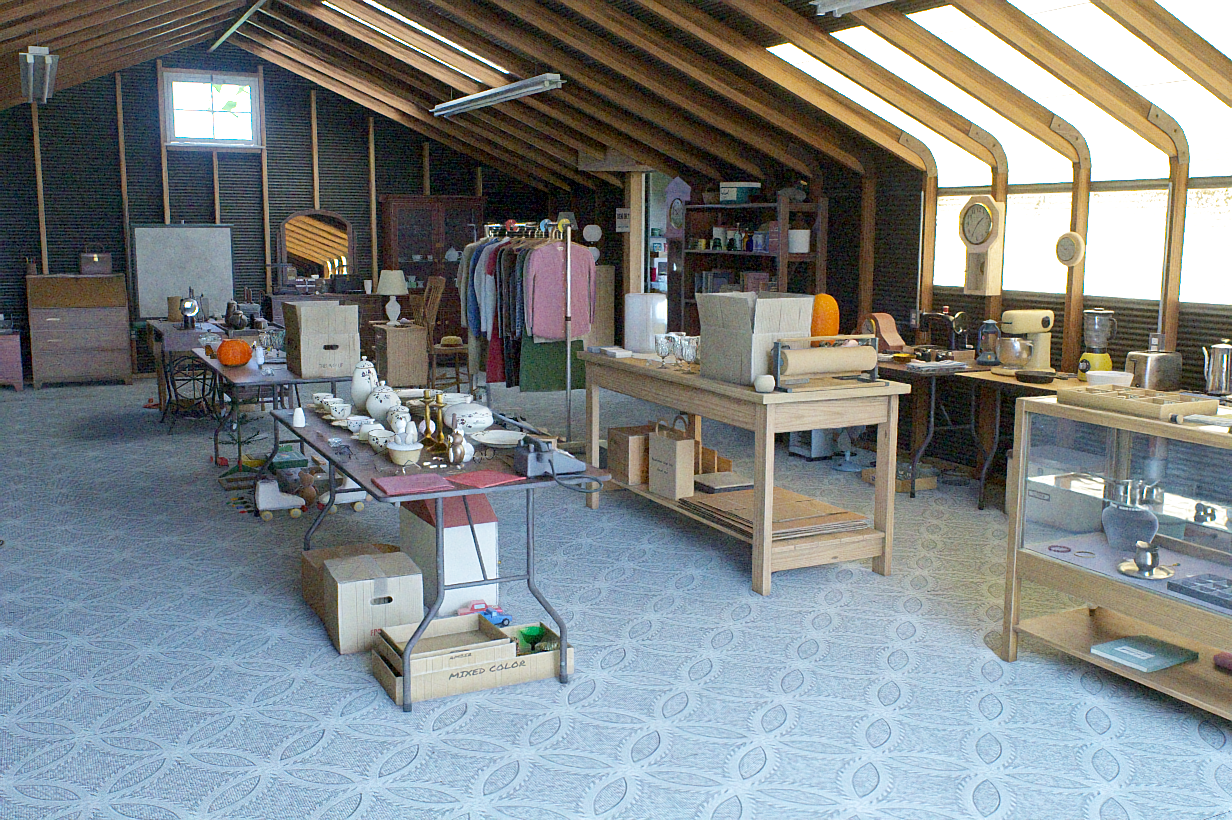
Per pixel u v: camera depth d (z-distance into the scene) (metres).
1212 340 5.781
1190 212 5.851
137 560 5.374
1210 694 3.533
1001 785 3.244
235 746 3.463
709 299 5.144
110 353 11.111
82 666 4.084
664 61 7.169
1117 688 3.933
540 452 3.667
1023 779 3.280
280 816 3.055
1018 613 4.144
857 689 3.914
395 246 12.306
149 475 7.193
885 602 4.824
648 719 3.667
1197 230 5.821
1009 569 4.127
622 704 3.781
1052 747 3.483
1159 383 5.675
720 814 3.077
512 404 10.125
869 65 6.357
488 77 9.177
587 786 3.227
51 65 6.883
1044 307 6.733
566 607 4.741
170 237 11.277
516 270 7.638
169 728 3.592
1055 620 4.194
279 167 12.102
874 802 3.145
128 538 5.749
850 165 7.872
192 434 8.604
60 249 11.298
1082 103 5.966
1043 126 6.170
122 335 11.136
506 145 11.229
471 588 4.674
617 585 5.035
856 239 8.230
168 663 4.115
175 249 11.312
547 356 7.699
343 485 6.295
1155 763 3.382
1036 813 3.090
